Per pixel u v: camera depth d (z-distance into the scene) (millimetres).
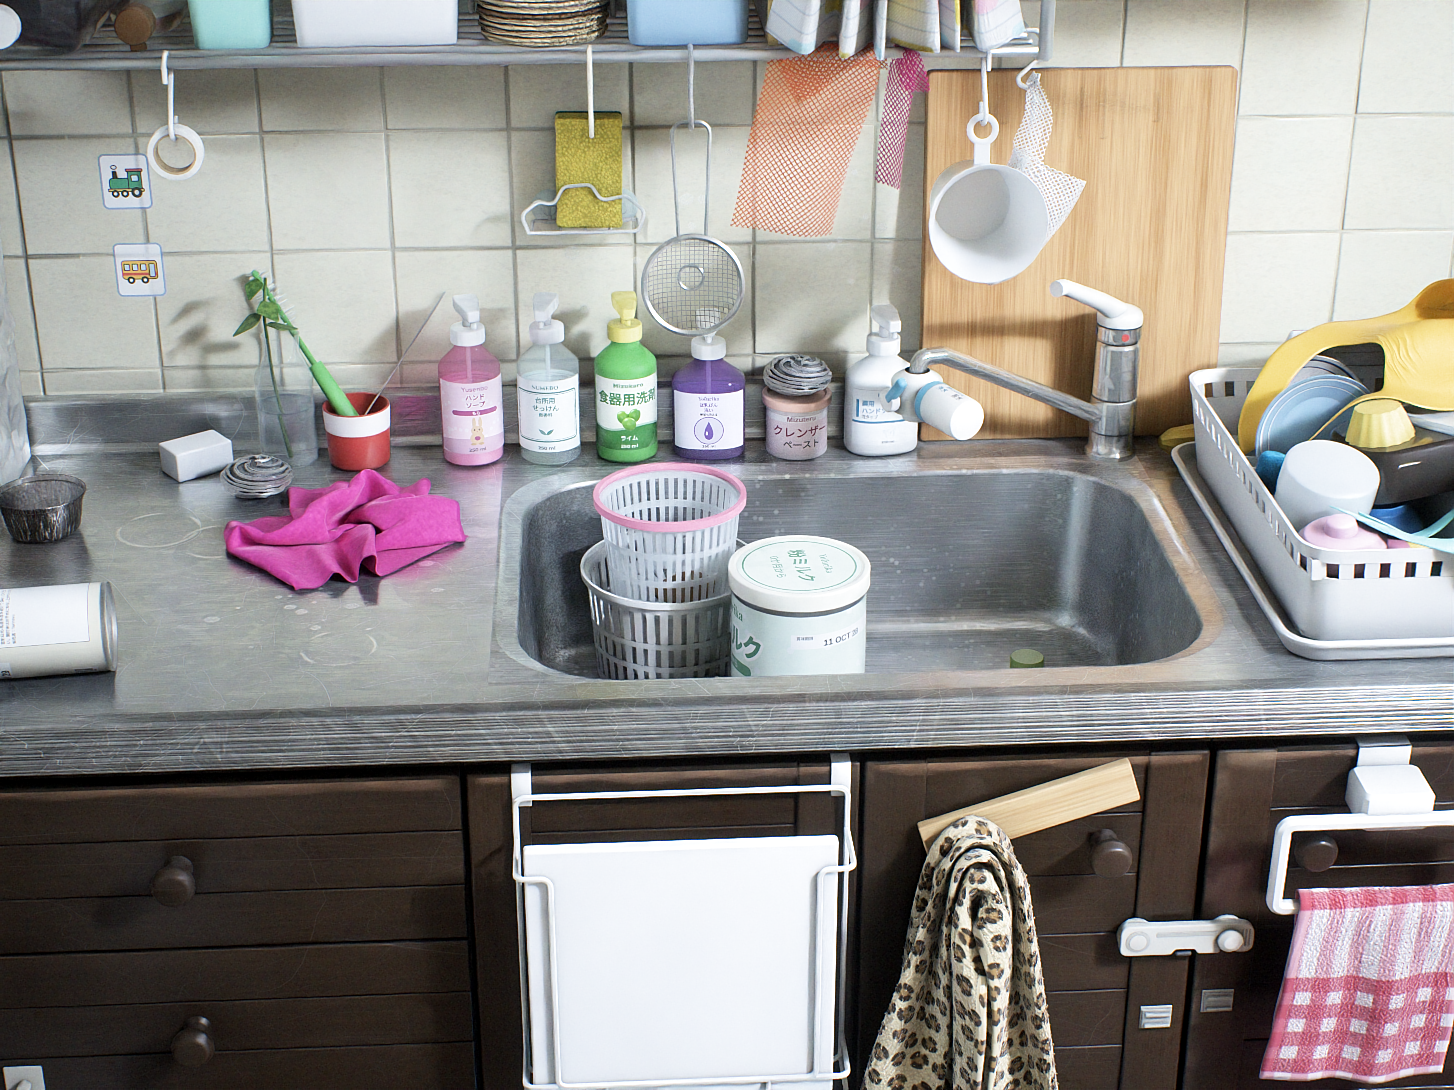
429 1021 1980
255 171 2239
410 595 2031
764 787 1895
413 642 1950
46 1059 1971
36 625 1850
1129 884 1970
